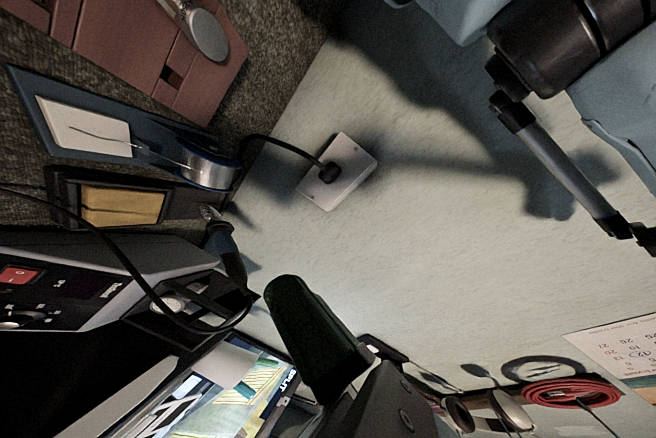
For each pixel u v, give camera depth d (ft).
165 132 0.477
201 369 0.844
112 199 0.473
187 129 0.508
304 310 0.273
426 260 0.967
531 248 0.838
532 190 0.716
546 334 1.097
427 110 0.642
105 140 0.400
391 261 1.009
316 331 0.245
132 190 0.499
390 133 0.697
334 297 1.249
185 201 0.695
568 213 0.737
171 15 0.284
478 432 2.027
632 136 0.329
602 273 0.842
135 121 0.417
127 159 0.469
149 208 0.573
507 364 1.311
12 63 0.276
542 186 0.703
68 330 0.544
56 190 0.409
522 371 1.324
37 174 0.392
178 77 0.364
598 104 0.316
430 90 0.613
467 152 0.687
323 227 0.969
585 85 0.308
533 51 0.276
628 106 0.295
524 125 0.477
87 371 0.608
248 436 1.303
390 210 0.857
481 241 0.861
